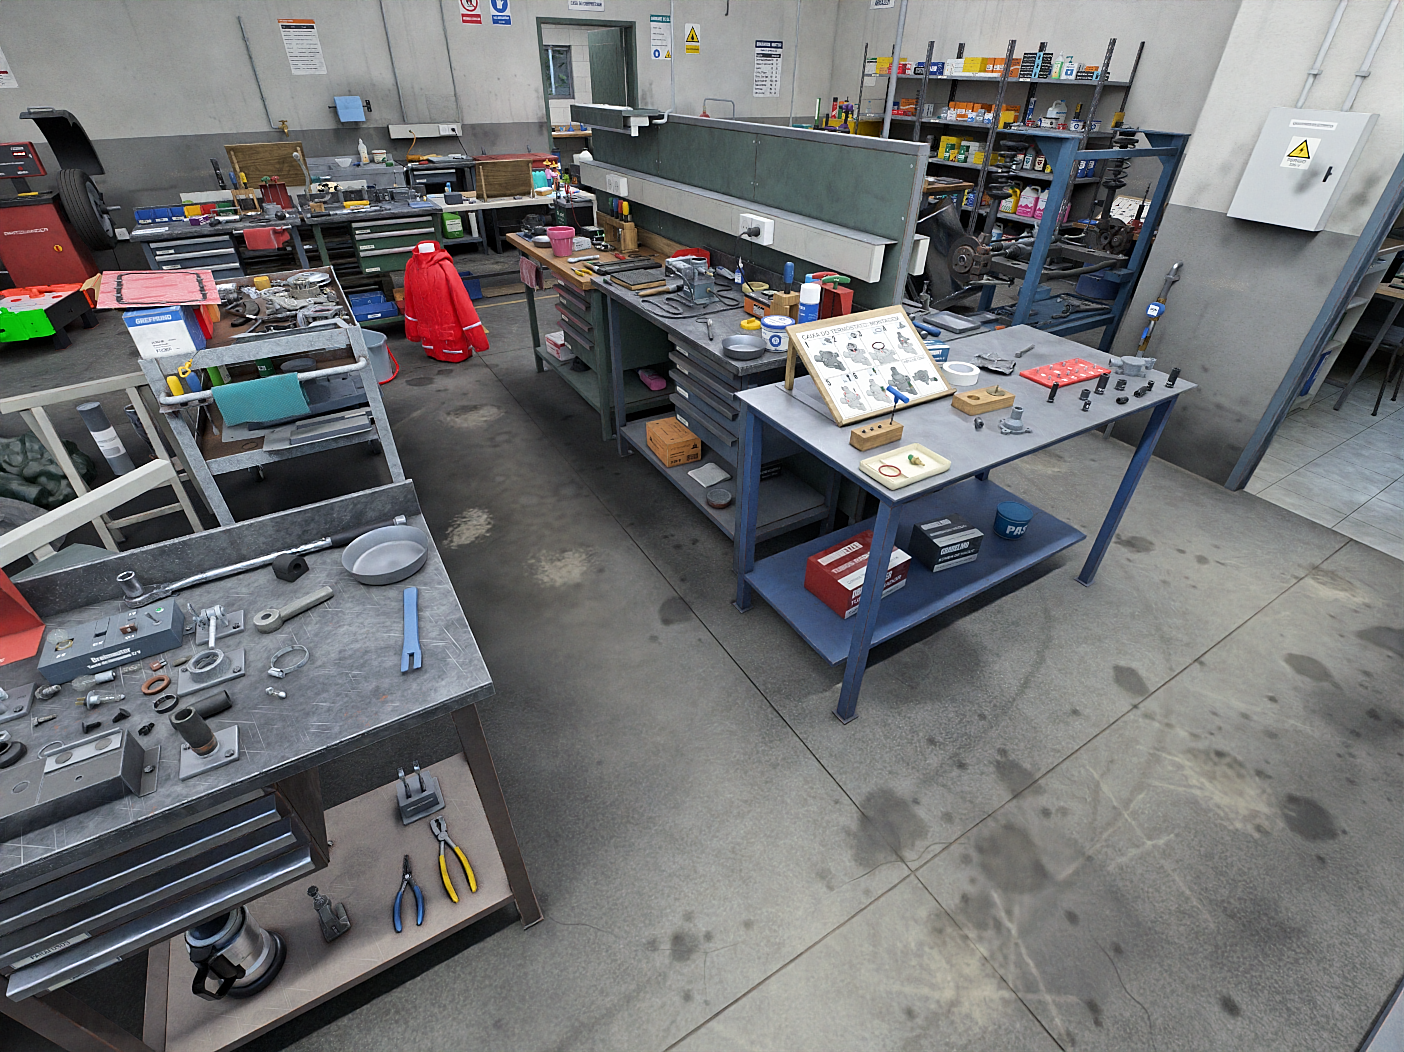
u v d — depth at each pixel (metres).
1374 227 2.449
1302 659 2.234
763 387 1.980
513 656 2.202
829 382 1.810
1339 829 1.716
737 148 2.635
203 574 1.127
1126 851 1.669
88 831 0.763
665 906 1.548
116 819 0.777
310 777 1.156
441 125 6.409
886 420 1.717
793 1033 1.341
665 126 3.049
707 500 2.701
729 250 2.897
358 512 1.258
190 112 5.502
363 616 1.079
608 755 1.891
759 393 1.943
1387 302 4.282
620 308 3.173
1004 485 3.167
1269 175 2.612
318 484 3.081
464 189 6.859
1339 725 2.001
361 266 4.399
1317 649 2.275
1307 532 2.877
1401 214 4.403
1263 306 2.840
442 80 6.339
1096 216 6.180
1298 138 2.498
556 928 1.503
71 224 5.048
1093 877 1.613
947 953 1.469
